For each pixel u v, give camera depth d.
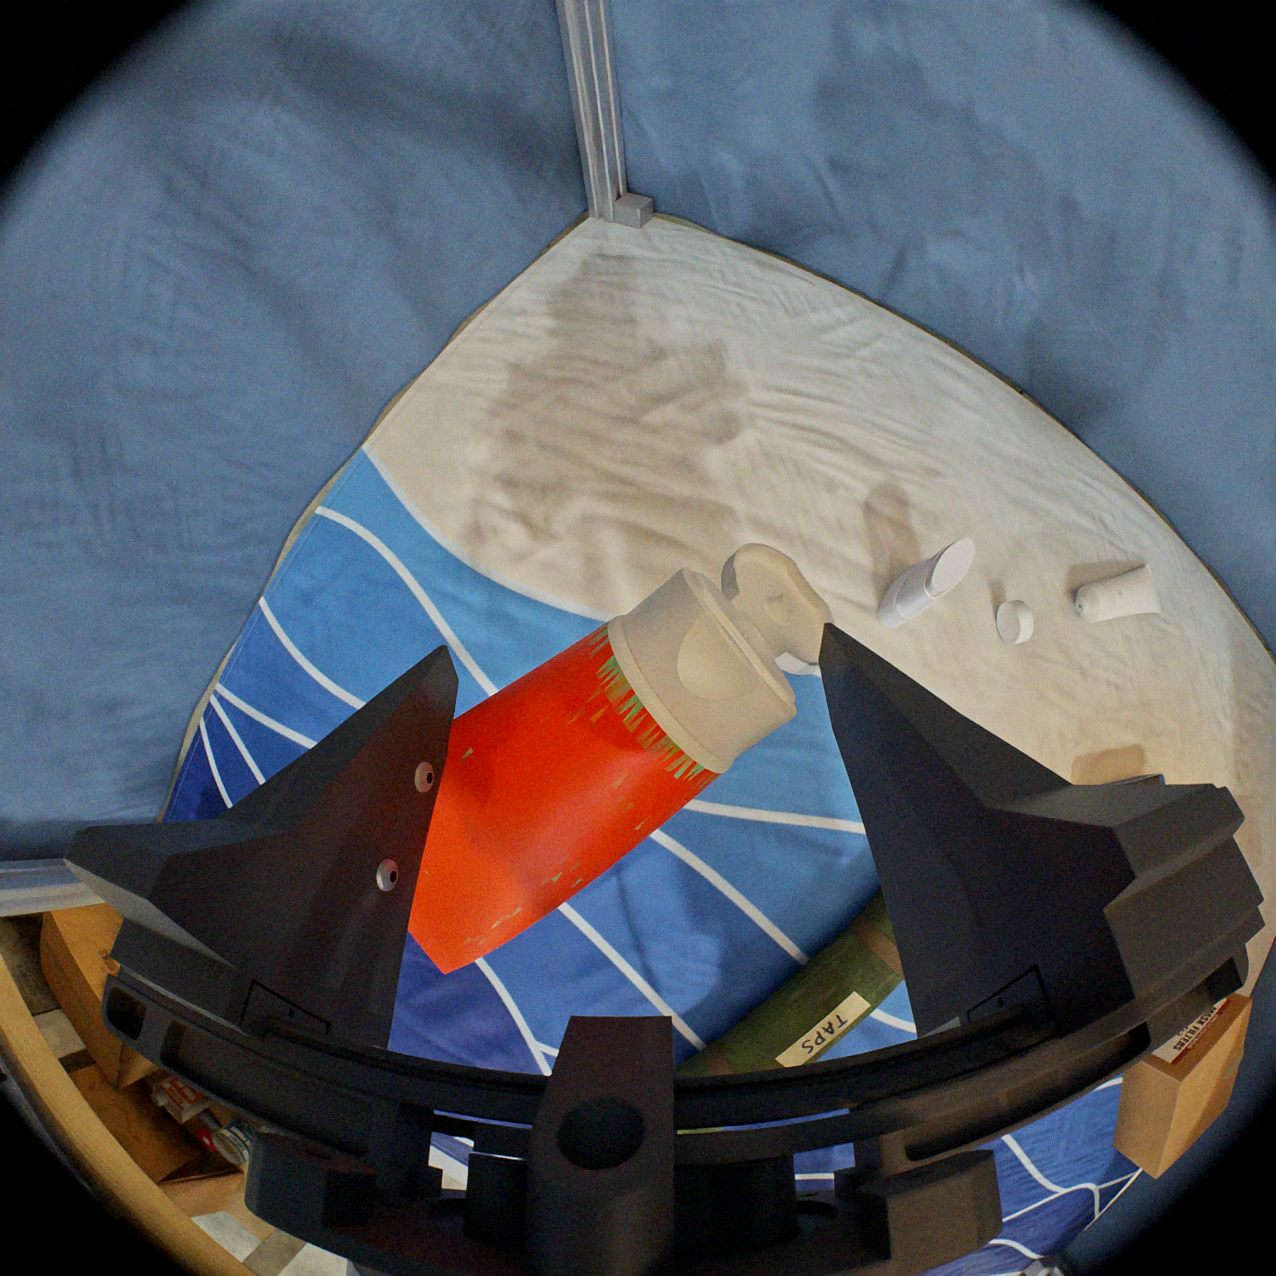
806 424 0.358
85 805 0.231
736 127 0.279
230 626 0.334
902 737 0.075
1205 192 0.086
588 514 0.350
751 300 0.386
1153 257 0.160
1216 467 0.240
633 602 0.337
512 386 0.377
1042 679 0.310
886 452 0.351
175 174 0.109
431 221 0.289
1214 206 0.087
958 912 0.059
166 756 0.315
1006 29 0.090
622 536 0.346
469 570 0.347
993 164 0.195
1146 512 0.331
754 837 0.303
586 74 0.248
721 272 0.395
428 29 0.145
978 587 0.327
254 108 0.116
